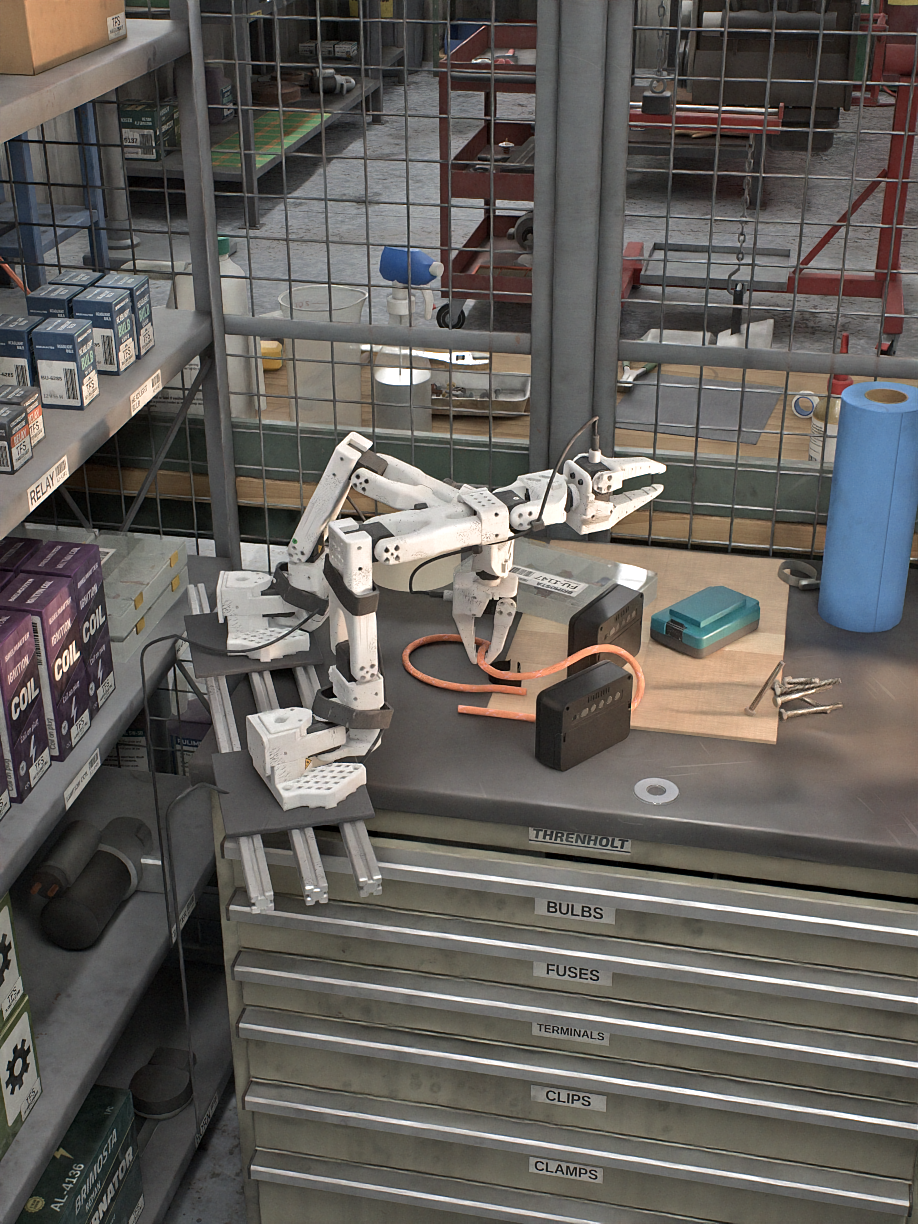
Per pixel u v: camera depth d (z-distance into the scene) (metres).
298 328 2.085
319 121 7.560
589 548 2.068
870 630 1.879
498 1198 1.826
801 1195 1.714
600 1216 1.804
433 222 6.863
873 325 5.654
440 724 1.711
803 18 5.030
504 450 2.108
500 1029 1.732
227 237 2.238
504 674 1.720
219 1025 2.470
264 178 7.539
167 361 1.911
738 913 1.568
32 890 2.023
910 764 1.642
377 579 1.989
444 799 1.607
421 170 7.666
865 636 1.873
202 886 2.211
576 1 1.817
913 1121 1.647
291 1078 1.828
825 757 1.654
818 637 1.872
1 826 1.682
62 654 1.755
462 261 5.787
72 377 1.747
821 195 7.215
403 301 2.244
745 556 2.055
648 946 1.640
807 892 1.587
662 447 2.350
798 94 5.214
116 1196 2.066
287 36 9.254
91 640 1.837
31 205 5.372
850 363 1.959
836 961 1.603
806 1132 1.709
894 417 1.759
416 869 1.626
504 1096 1.774
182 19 1.909
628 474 1.578
